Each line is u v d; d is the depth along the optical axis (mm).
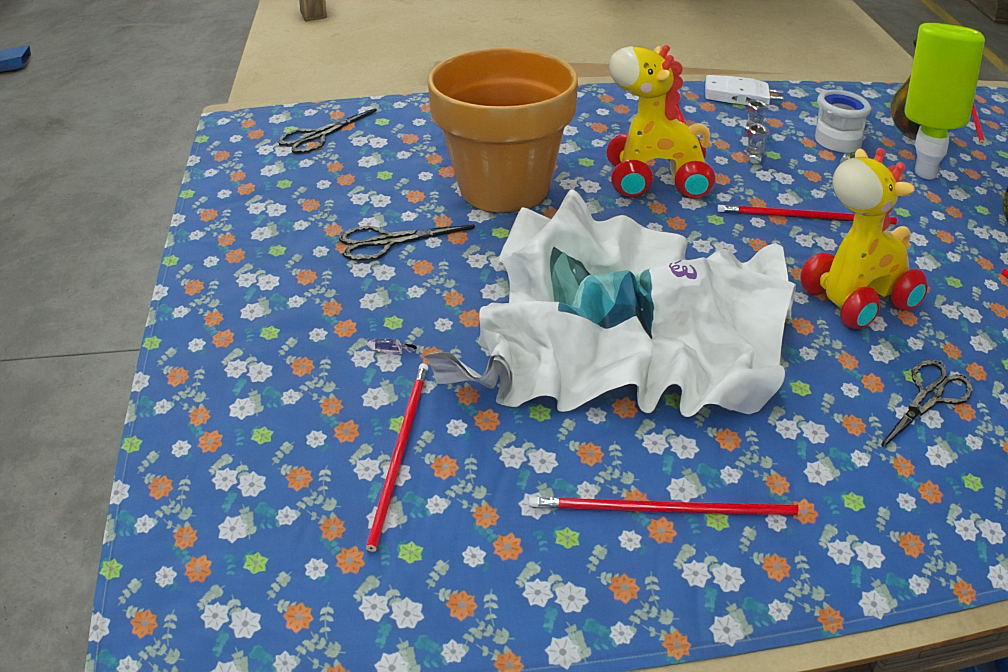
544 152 980
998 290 934
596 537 707
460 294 921
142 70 3459
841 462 759
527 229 936
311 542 702
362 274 945
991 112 1250
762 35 1925
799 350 862
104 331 2293
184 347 864
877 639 633
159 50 3599
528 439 781
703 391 806
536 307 808
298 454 768
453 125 949
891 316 899
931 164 1080
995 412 799
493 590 672
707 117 1194
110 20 3906
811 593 664
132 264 2503
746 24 1968
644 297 826
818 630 640
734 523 715
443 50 1837
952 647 741
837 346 866
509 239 938
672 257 912
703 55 1833
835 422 793
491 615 656
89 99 3293
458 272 947
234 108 1221
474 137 945
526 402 813
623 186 1032
